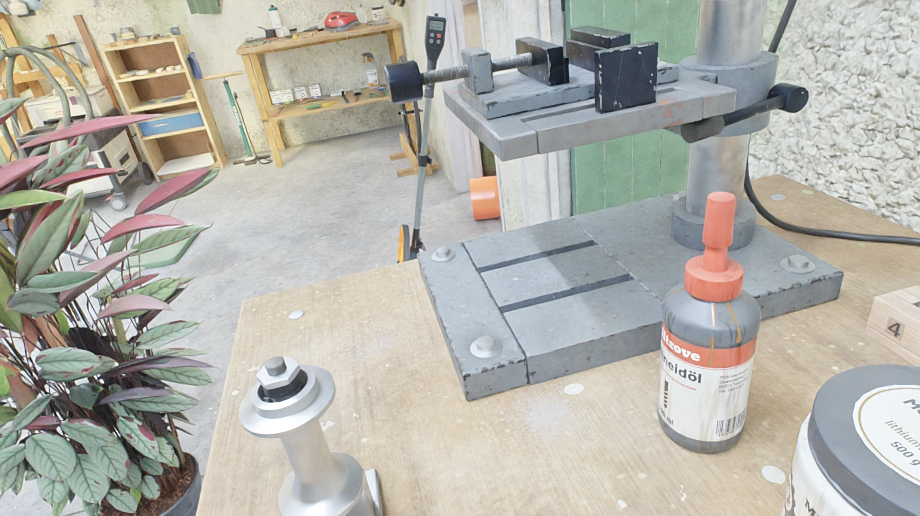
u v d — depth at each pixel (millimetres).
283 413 246
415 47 3382
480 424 386
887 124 544
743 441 346
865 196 586
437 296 487
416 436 385
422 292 548
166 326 1056
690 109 359
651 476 333
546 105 379
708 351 302
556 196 1797
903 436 231
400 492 346
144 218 984
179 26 3880
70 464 1039
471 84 395
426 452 371
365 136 4370
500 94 385
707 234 290
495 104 370
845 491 225
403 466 363
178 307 2384
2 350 996
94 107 3535
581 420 377
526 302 465
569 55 438
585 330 418
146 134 3888
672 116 358
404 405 413
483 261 530
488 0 1708
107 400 1061
